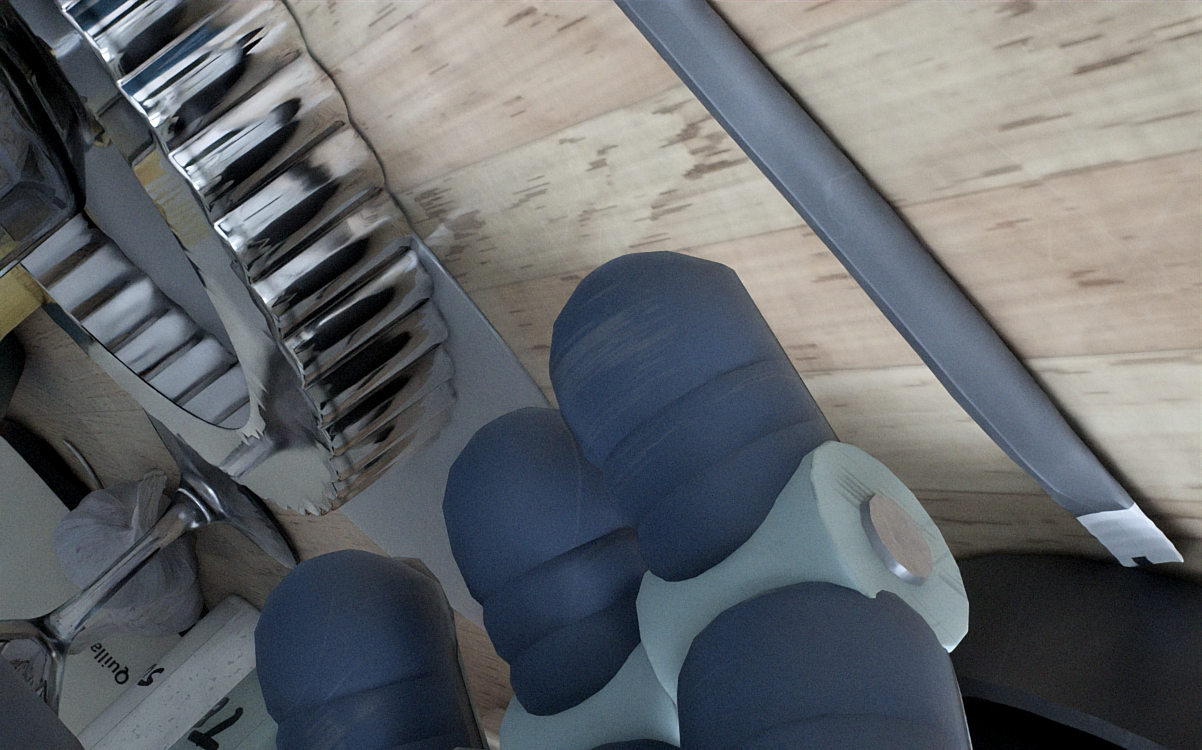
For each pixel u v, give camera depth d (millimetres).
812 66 178
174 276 451
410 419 336
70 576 730
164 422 439
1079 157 156
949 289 183
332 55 270
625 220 235
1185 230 152
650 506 85
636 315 86
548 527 95
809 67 179
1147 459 182
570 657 94
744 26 182
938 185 176
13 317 546
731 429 84
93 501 734
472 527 97
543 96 227
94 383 692
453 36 234
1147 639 184
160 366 458
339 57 269
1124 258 161
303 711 100
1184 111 142
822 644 76
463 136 255
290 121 273
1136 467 184
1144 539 188
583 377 87
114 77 260
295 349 295
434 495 408
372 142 283
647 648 85
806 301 214
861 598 78
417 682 100
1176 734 173
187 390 453
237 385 451
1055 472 186
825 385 225
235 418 440
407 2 238
